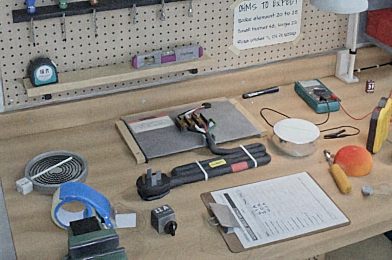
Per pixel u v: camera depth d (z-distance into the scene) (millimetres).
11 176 1573
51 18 1679
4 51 1661
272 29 1971
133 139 1719
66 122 1800
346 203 1455
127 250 1311
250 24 1932
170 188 1510
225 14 1885
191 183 1545
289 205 1446
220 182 1548
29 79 1707
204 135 1681
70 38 1721
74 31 1718
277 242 1326
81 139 1748
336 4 1536
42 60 1659
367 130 1777
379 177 1553
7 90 1705
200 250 1310
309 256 1333
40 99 1753
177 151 1650
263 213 1420
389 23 1999
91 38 1745
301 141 1640
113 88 1830
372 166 1588
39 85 1662
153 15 1793
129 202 1473
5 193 1504
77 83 1670
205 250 1310
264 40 1975
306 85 1978
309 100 1911
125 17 1762
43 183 1520
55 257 1289
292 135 1670
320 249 1339
